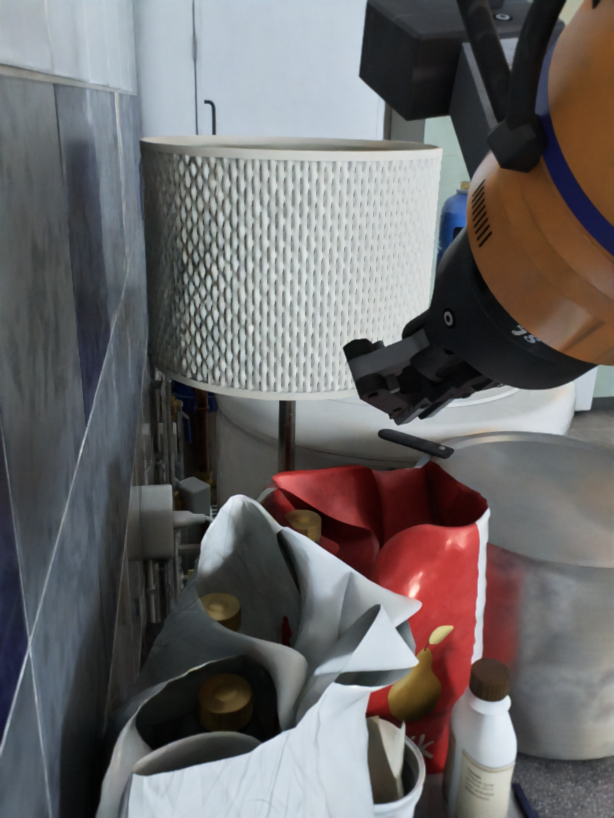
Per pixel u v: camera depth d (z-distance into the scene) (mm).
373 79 314
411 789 637
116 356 701
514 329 263
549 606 719
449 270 288
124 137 950
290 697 448
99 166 616
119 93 900
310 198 602
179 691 482
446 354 306
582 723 762
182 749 348
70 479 396
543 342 260
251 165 596
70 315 418
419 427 986
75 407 423
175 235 650
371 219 624
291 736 358
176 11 1372
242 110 1870
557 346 243
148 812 315
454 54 287
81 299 467
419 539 604
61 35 432
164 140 763
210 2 1774
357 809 434
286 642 610
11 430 265
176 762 355
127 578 736
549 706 758
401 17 290
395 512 724
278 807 360
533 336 259
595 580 702
